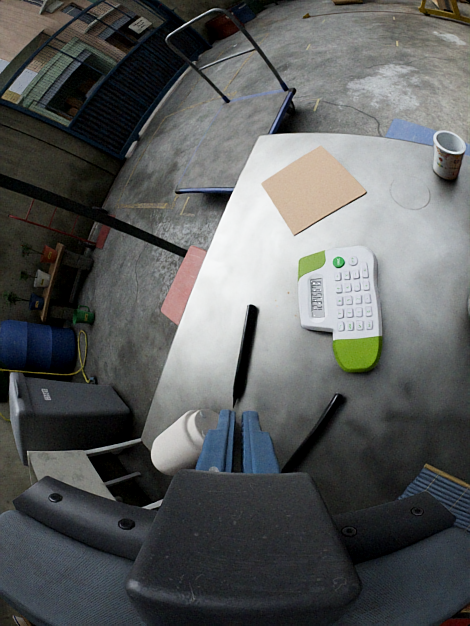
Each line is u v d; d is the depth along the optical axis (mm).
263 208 364
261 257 353
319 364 282
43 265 2393
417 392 207
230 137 1229
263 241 355
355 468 228
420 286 222
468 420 161
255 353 336
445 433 175
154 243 1285
